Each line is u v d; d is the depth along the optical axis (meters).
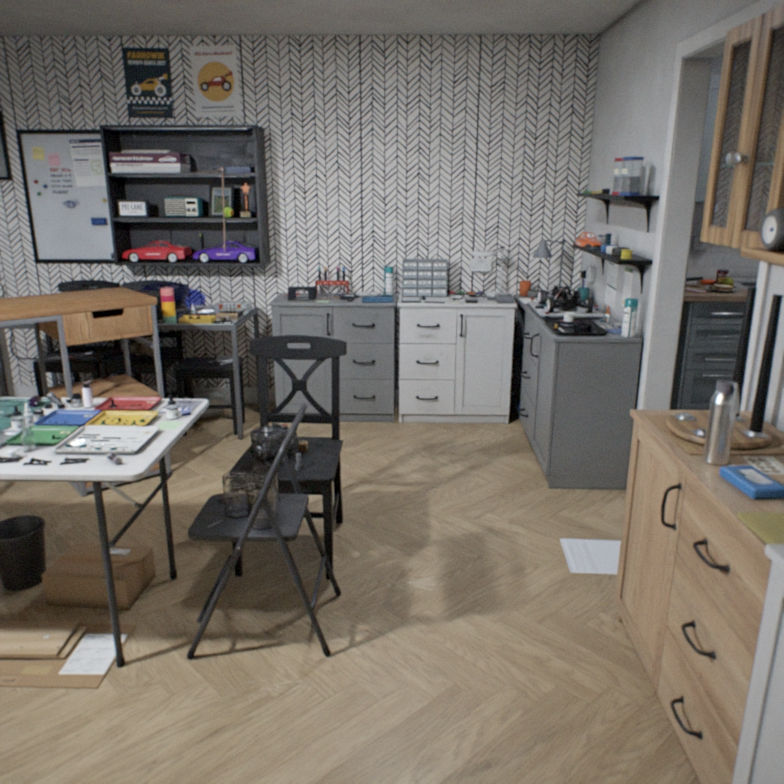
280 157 4.601
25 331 4.992
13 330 4.993
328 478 2.702
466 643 2.442
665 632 2.042
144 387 3.814
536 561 2.974
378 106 4.494
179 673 2.290
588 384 3.512
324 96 4.485
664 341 3.347
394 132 4.537
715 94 4.126
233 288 4.863
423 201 4.659
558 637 2.476
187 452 4.171
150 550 2.796
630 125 3.706
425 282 4.637
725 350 4.312
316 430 4.547
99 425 2.374
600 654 2.387
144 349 4.532
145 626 2.533
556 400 3.541
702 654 1.719
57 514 3.387
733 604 1.617
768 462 1.891
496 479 3.799
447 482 3.759
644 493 2.259
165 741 2.011
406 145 4.559
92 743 2.003
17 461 2.100
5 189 4.707
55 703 2.157
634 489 2.359
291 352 3.064
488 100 4.466
